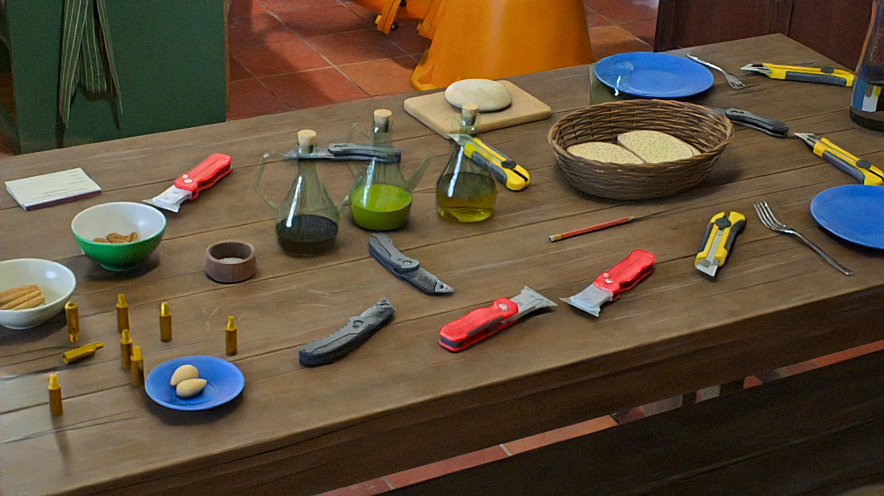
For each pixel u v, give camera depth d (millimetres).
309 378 1826
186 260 2061
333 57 4780
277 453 1731
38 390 1781
